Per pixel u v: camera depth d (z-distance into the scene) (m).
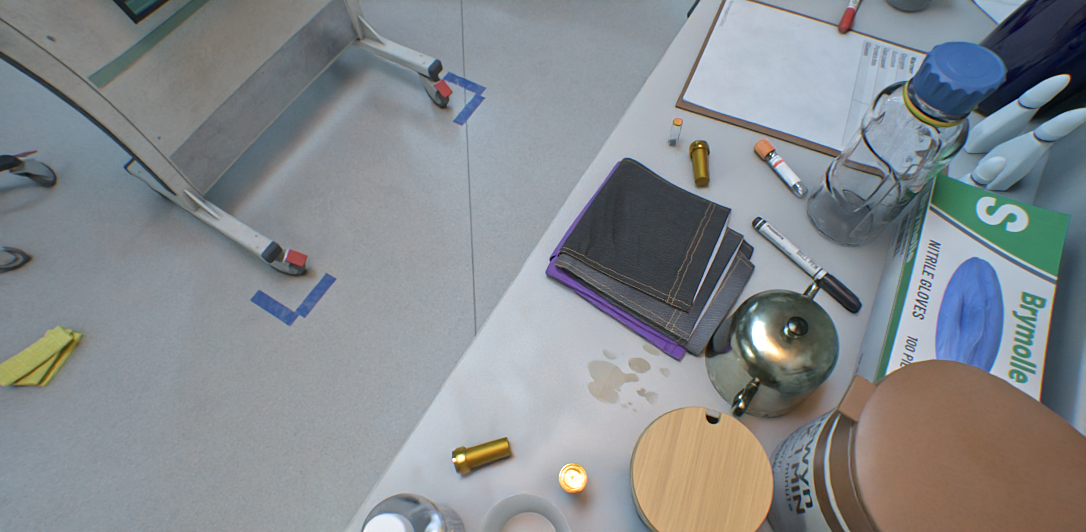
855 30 0.712
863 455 0.308
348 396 1.436
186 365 1.488
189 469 1.360
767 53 0.694
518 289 0.564
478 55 1.972
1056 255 0.473
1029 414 0.311
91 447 1.394
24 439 1.414
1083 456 0.303
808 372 0.430
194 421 1.416
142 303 1.578
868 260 0.564
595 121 1.818
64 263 1.651
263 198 1.729
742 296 0.552
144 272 1.626
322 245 1.643
